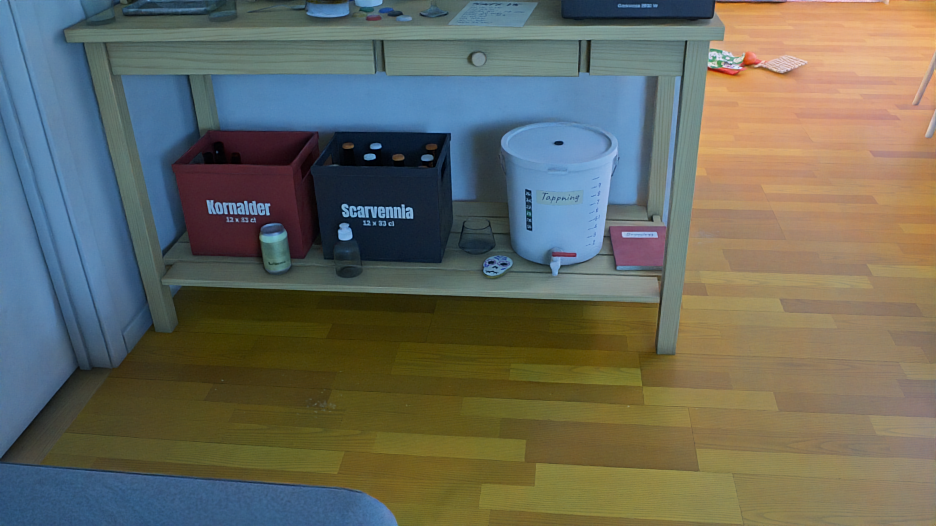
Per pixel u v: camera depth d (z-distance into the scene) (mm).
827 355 1952
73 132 1803
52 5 1708
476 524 1537
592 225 2008
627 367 1939
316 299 2244
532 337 2057
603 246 2122
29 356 1797
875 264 2312
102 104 1827
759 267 2318
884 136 3144
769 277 2269
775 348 1984
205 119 2326
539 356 1988
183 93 2324
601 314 2137
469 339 2059
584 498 1585
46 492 802
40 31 1672
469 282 1988
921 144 3065
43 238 1812
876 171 2863
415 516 1559
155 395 1901
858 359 1934
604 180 1968
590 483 1619
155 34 1702
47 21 1694
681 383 1880
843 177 2827
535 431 1756
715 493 1583
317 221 2215
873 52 4132
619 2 1577
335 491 797
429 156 2057
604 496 1587
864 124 3261
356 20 1688
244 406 1857
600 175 1945
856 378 1873
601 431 1749
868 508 1534
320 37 1665
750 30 4556
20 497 796
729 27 4623
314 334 2098
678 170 1745
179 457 1717
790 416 1768
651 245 2094
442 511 1568
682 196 1773
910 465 1626
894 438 1696
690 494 1584
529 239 2030
